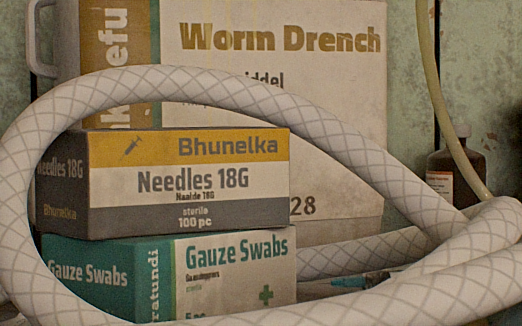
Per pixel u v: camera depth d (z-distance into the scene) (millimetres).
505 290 356
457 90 892
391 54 869
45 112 488
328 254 587
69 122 498
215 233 516
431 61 883
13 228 441
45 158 521
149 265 486
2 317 548
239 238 526
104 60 635
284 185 540
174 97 533
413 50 876
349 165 538
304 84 677
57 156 510
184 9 646
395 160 533
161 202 506
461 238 422
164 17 642
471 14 894
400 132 874
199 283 507
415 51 877
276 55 669
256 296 534
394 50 870
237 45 659
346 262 582
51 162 515
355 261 579
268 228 540
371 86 699
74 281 505
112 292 490
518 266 365
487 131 904
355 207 695
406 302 332
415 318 332
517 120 914
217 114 657
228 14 656
